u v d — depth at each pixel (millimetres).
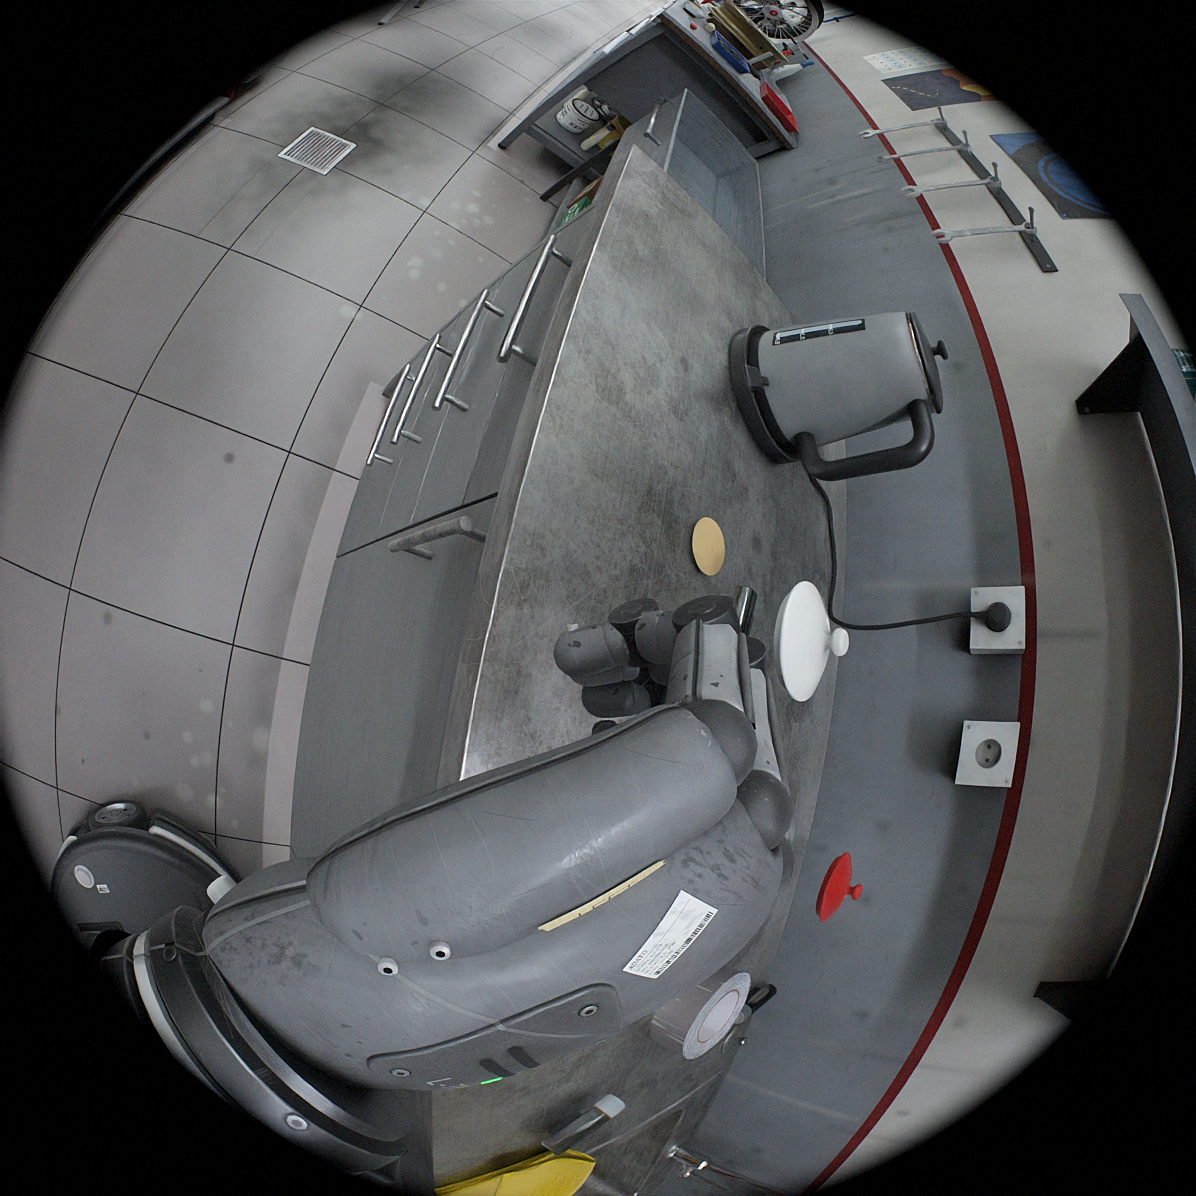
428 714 406
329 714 653
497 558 305
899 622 591
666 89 983
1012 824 435
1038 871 376
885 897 531
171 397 693
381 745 471
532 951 52
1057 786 402
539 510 319
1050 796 405
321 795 616
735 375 496
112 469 603
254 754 845
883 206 793
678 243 452
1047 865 369
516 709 303
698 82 927
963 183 575
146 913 419
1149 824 257
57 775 451
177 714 722
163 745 686
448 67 1031
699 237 486
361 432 1050
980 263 601
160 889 461
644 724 66
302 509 954
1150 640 334
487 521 417
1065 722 421
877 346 398
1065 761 404
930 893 485
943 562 619
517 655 305
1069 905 313
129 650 647
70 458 510
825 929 574
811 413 476
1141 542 364
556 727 324
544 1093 285
